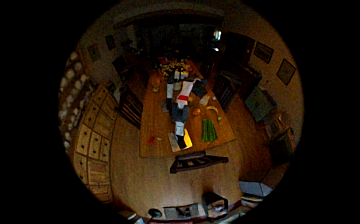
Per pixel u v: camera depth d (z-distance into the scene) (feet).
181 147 2.365
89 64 3.218
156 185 3.177
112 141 4.643
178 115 1.579
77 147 1.406
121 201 1.853
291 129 1.847
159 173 3.674
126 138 4.923
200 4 4.226
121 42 7.528
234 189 2.603
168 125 2.938
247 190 1.914
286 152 1.936
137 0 1.933
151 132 2.763
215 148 4.536
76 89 2.267
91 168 1.773
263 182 1.194
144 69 5.037
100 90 4.032
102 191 1.433
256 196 1.137
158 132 2.768
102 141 3.610
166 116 3.174
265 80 4.517
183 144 2.423
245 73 5.611
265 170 1.779
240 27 4.463
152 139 2.527
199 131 2.771
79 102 2.641
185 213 1.917
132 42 10.035
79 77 2.390
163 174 3.649
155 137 2.652
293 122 1.835
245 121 5.558
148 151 2.339
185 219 1.566
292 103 1.968
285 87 2.495
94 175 1.696
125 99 2.652
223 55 7.856
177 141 2.460
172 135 2.646
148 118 3.122
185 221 1.397
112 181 2.720
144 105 3.541
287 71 1.875
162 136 2.679
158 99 3.743
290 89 2.013
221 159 1.585
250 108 5.741
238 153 4.111
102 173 2.392
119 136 4.965
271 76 3.715
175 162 2.201
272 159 2.966
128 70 8.331
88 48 2.408
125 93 2.698
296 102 1.543
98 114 3.739
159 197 2.670
